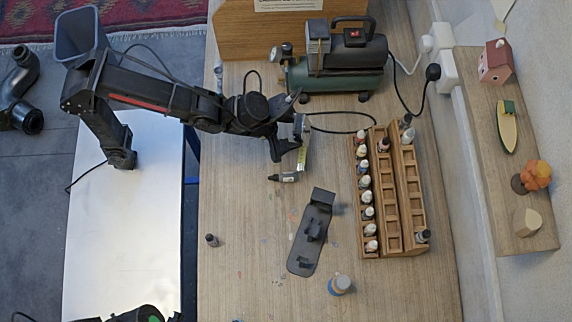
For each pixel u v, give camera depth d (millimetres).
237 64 1231
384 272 1005
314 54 1009
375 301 979
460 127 946
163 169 1086
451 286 989
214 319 964
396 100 1185
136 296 963
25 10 2309
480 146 653
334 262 1016
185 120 833
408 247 930
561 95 581
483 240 840
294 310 973
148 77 761
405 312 968
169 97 775
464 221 973
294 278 1002
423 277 999
